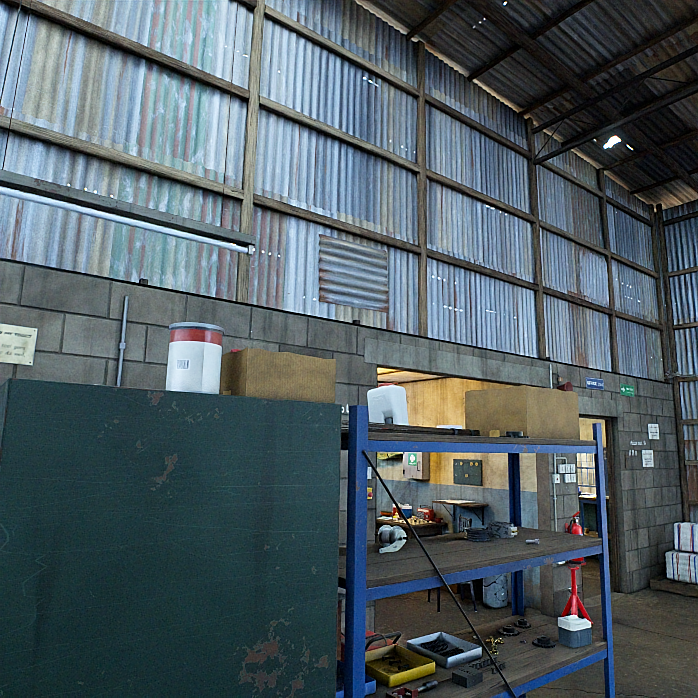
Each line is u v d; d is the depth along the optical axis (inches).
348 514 55.73
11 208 117.59
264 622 47.35
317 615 50.61
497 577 222.01
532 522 225.88
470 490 254.26
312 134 172.31
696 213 300.25
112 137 133.58
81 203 86.55
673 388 299.30
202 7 153.92
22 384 38.69
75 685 38.00
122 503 41.69
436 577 60.52
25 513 37.70
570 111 231.87
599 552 81.10
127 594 40.98
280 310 153.55
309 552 51.02
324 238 167.98
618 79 222.31
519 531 89.26
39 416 39.07
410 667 69.51
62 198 84.79
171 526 43.70
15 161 119.52
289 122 167.26
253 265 152.86
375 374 170.29
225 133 152.95
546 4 189.25
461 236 210.09
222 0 158.48
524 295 229.83
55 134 123.03
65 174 125.25
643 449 269.83
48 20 127.57
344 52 182.41
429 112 209.41
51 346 116.20
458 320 202.00
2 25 121.25
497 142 234.03
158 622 42.04
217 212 148.14
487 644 78.48
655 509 269.52
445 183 205.46
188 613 43.53
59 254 122.59
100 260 127.90
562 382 233.26
